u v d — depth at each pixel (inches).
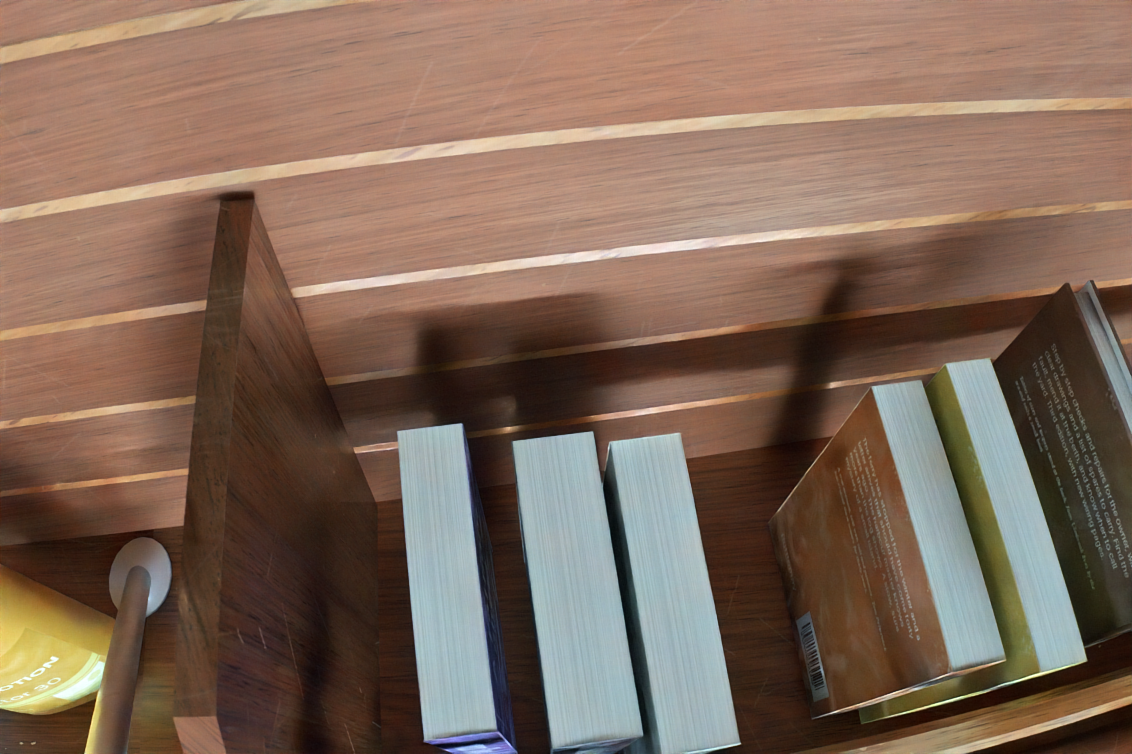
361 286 13.28
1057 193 13.78
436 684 10.83
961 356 17.88
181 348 13.78
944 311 16.30
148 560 18.20
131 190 11.00
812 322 15.94
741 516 19.15
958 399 12.21
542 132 11.41
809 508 16.20
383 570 18.49
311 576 12.79
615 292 14.34
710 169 12.32
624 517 11.88
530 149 11.52
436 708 10.70
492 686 10.93
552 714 10.76
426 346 14.77
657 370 16.48
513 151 11.51
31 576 18.16
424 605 11.29
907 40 10.77
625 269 13.89
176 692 8.38
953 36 10.78
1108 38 11.01
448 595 11.35
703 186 12.59
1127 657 17.60
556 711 10.78
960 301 16.16
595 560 11.68
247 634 9.59
